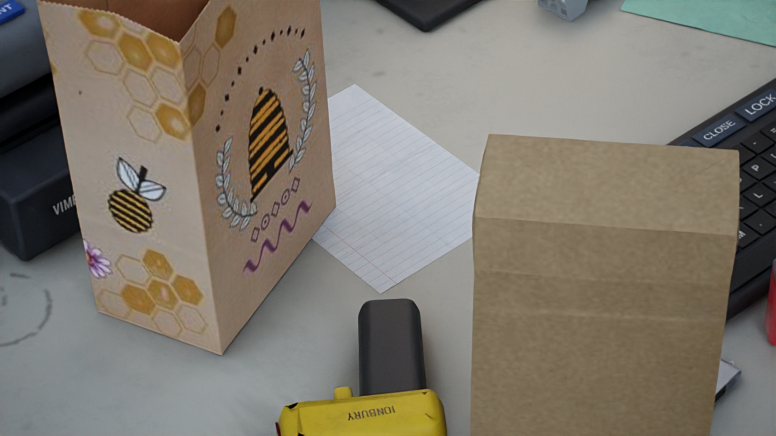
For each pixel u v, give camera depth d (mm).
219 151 1184
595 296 1033
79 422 1230
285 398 1240
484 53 1487
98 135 1186
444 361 1259
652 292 1026
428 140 1416
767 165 1359
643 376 1070
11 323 1294
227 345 1270
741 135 1386
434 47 1494
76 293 1313
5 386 1254
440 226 1350
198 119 1145
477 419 1106
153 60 1122
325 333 1280
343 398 1153
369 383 1188
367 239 1343
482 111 1438
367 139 1418
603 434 1101
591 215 1009
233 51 1169
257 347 1272
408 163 1398
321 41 1266
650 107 1436
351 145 1414
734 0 1525
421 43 1498
